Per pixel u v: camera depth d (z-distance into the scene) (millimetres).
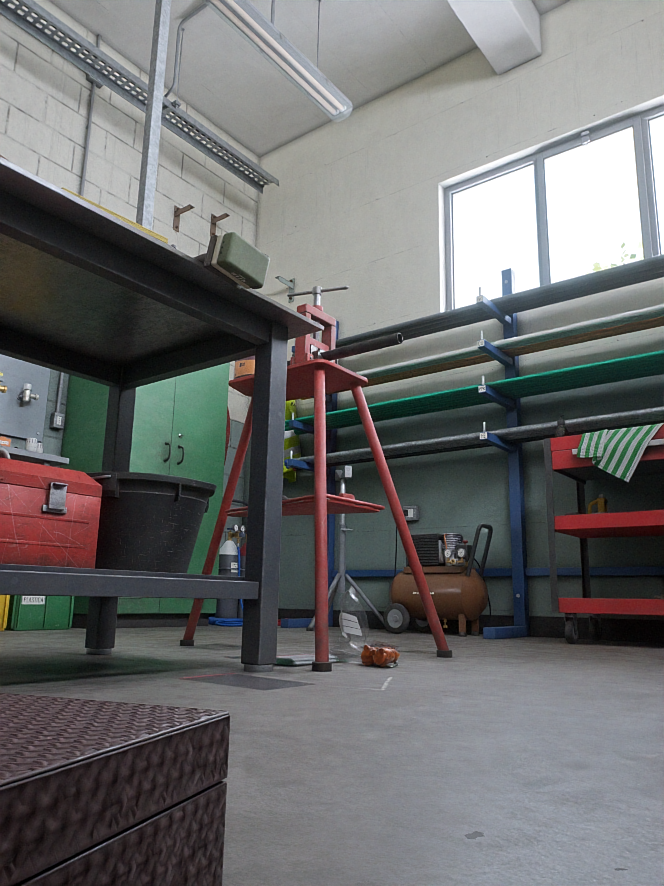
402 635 3289
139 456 3620
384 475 2134
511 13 3736
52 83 3993
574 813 546
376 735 844
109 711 364
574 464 2931
